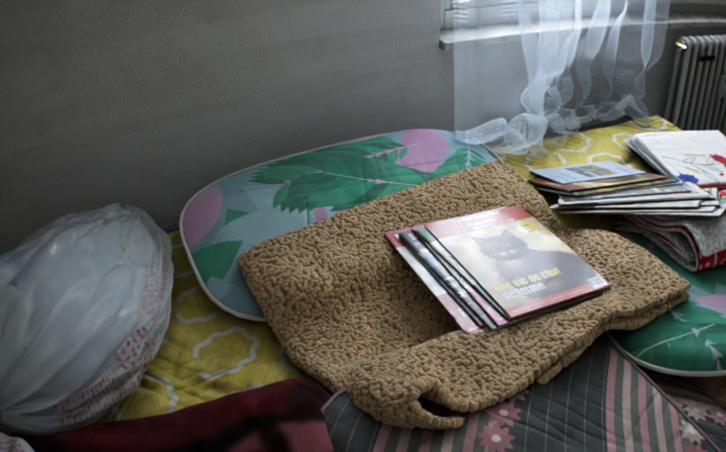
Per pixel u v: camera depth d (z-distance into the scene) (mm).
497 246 1137
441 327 1073
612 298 992
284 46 1463
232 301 1133
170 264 1296
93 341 898
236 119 1517
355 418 843
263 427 835
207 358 1083
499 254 1116
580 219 1393
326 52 1517
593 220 1390
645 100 2091
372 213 1241
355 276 1126
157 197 1540
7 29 1142
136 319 999
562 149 1676
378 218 1229
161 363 1067
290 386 906
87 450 797
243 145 1565
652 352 956
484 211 1279
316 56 1512
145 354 984
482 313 999
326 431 833
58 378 844
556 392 891
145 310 1003
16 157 1313
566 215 1406
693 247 1088
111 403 919
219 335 1128
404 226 1228
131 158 1452
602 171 1492
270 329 1136
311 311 1093
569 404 869
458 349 937
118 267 1012
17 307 852
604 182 1381
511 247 1136
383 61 1596
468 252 1119
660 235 1195
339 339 1059
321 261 1142
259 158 1604
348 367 954
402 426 825
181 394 1018
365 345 1047
